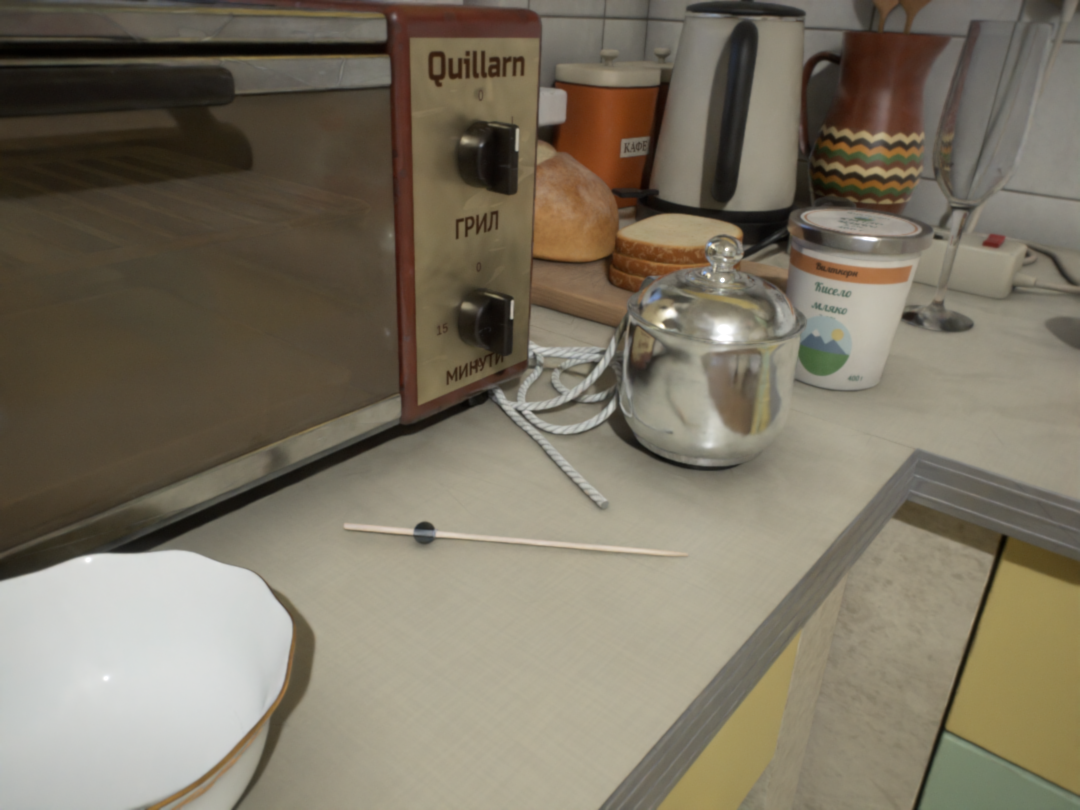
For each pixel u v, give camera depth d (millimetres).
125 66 268
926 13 928
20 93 224
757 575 358
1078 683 481
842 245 492
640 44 1138
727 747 430
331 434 384
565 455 445
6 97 222
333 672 296
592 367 555
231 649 261
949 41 850
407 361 412
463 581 345
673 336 396
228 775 208
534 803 251
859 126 884
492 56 392
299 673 294
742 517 398
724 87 822
